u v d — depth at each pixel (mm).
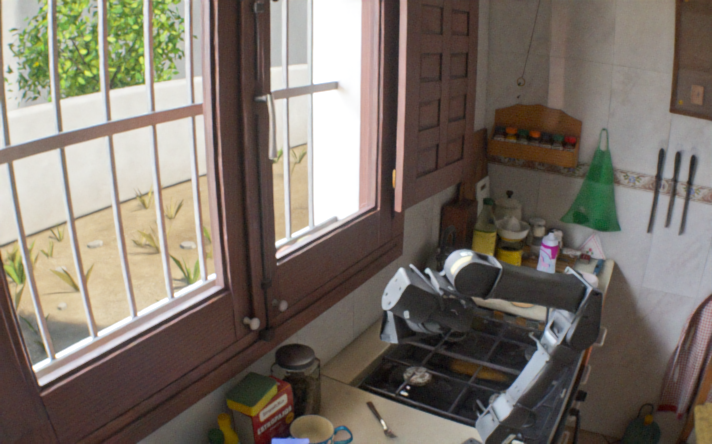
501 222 1926
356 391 1272
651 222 1878
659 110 1741
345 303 1415
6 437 542
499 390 1297
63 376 686
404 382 1278
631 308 2014
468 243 1914
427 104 1434
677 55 1610
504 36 1983
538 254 2025
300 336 1256
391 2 1266
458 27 1493
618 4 1699
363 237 1377
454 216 1853
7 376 545
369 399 1242
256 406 975
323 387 1285
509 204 2076
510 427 933
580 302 849
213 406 1022
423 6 1318
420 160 1462
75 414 700
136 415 812
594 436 2224
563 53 1880
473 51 1602
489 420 960
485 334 1484
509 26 1959
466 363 1421
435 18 1371
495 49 2021
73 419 697
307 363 1104
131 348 787
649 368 2028
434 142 1504
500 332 1569
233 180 926
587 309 840
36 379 643
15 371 557
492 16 1982
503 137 2066
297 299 1172
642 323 2001
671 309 1914
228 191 921
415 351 1483
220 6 805
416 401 1271
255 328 1013
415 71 1336
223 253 954
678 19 1563
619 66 1776
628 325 2039
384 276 1588
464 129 1658
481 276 811
